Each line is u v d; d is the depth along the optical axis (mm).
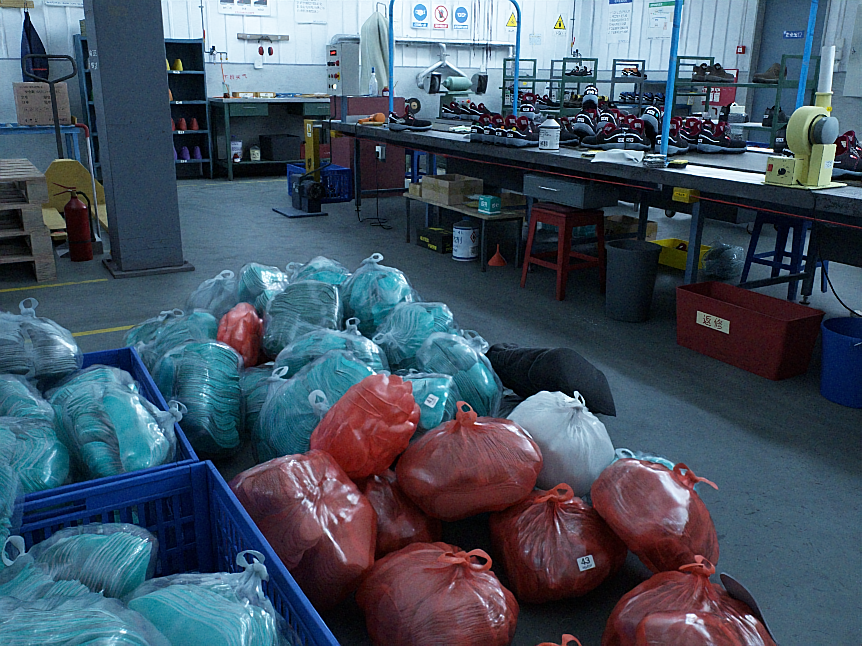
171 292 4173
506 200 6320
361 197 7388
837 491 2257
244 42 8717
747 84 5744
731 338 3204
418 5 9626
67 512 1521
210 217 6323
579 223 4099
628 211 6911
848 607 1760
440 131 5449
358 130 5920
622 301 3754
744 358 3168
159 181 4447
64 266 4686
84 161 8222
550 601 1766
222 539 1603
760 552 1960
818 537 2028
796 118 2828
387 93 7280
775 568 1897
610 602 1765
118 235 4416
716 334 3268
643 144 4137
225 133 8318
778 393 2956
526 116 4652
